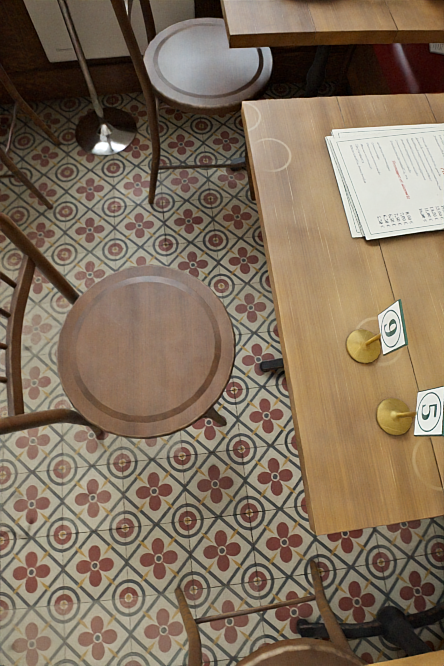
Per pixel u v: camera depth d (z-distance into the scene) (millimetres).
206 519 1092
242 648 994
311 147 579
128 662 977
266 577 1049
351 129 585
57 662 971
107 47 1309
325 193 553
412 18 685
